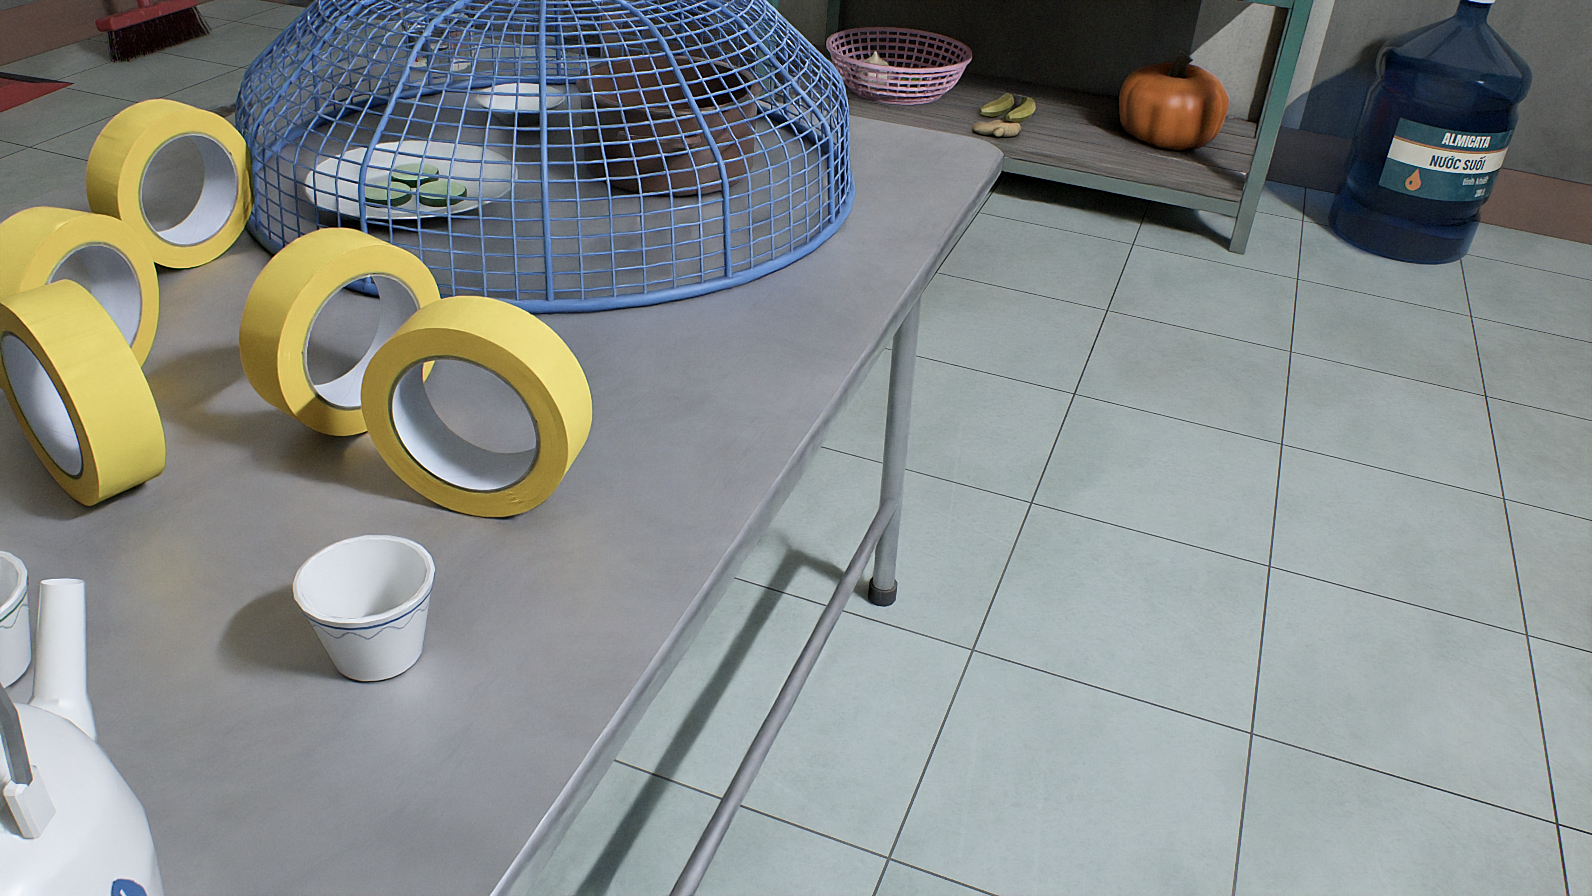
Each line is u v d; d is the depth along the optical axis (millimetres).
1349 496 1622
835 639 1336
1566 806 1187
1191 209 2437
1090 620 1385
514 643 562
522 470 628
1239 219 2233
